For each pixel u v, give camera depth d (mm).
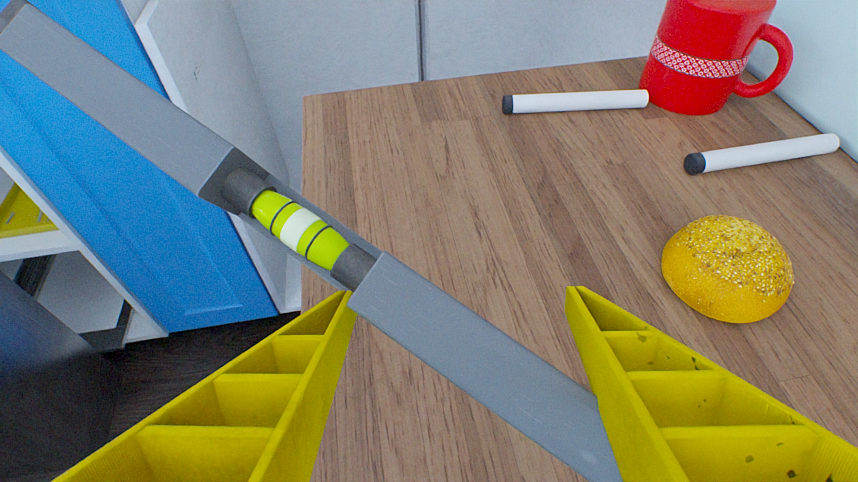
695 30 360
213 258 1049
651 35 851
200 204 922
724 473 73
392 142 396
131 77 122
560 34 1232
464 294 292
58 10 625
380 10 1238
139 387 1220
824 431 69
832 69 374
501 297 290
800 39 399
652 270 300
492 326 103
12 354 886
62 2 612
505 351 101
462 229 328
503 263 307
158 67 710
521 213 336
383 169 373
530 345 267
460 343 102
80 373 1073
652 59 408
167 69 715
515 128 403
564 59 1233
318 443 93
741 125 398
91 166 822
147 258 1020
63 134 766
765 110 412
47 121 743
